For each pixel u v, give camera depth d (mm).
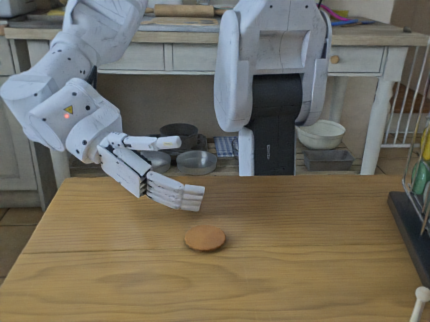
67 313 462
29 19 1718
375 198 712
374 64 1739
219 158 2134
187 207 633
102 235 592
